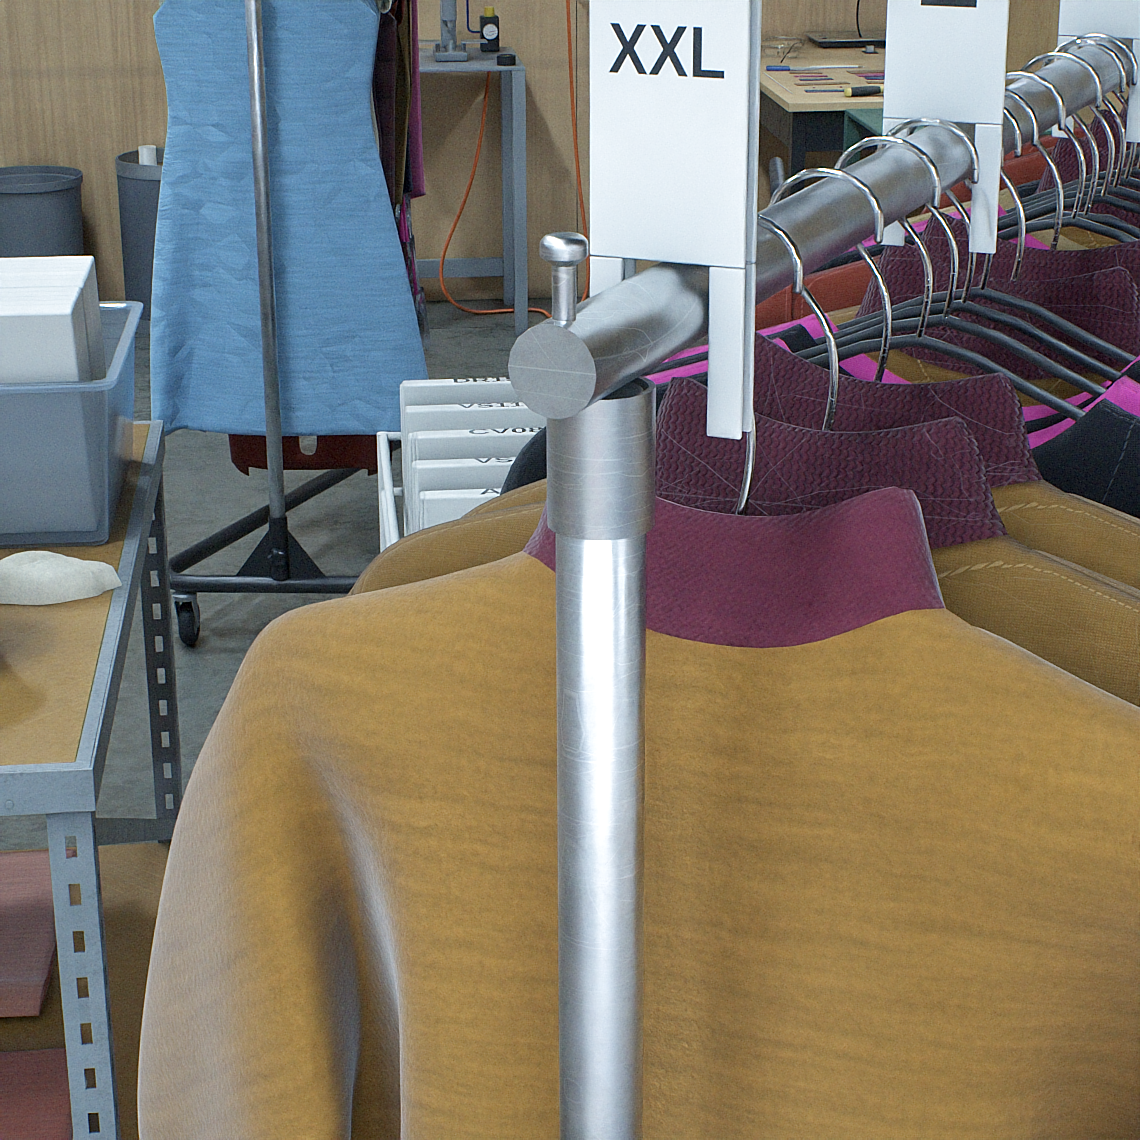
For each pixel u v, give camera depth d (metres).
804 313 1.543
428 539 1.137
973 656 0.917
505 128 7.868
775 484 1.047
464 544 1.123
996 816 0.914
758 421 1.049
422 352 4.960
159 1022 1.191
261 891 1.065
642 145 0.844
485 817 1.004
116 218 7.922
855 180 1.003
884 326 1.112
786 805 0.948
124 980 3.193
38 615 2.633
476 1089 1.029
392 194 5.106
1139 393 1.181
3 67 7.722
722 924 0.976
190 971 1.142
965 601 1.020
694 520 0.955
